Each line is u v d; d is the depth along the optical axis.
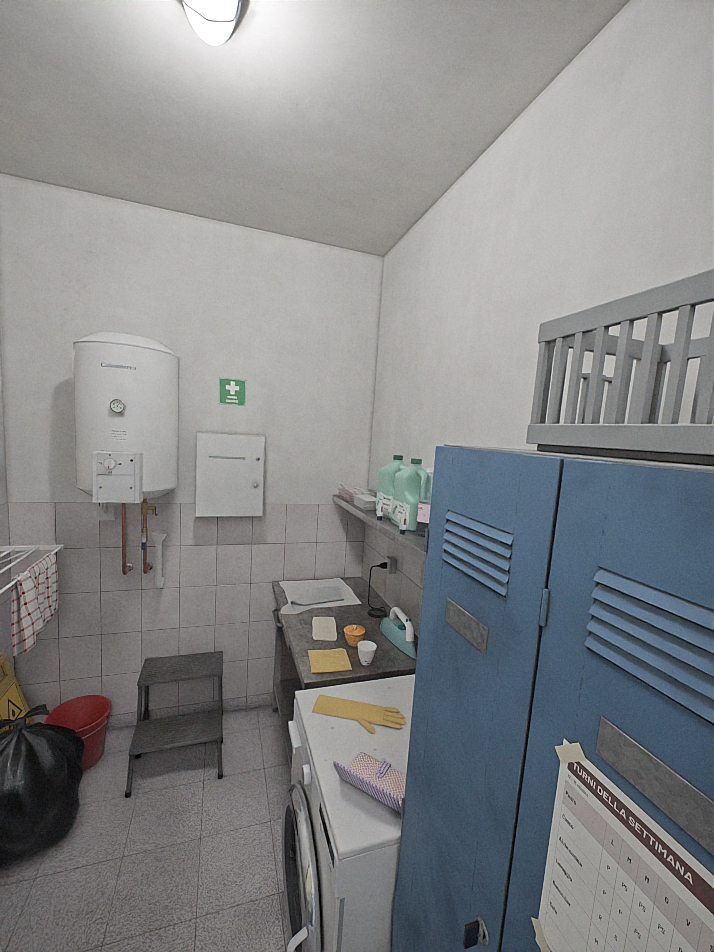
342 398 2.515
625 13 0.989
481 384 1.506
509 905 0.589
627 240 0.970
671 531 0.389
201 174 1.772
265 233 2.248
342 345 2.469
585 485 0.482
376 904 0.977
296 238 2.302
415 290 2.049
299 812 1.213
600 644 0.459
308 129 1.466
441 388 1.782
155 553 2.298
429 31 1.084
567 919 0.491
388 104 1.332
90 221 1.993
